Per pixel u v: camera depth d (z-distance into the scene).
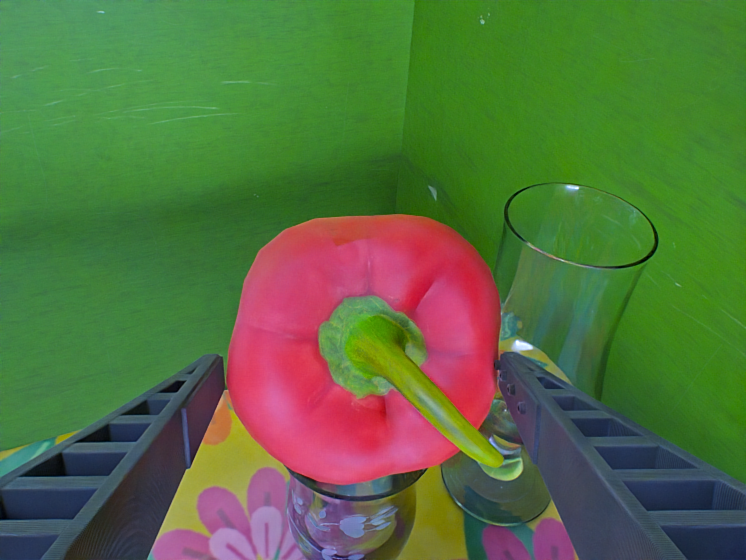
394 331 0.161
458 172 0.724
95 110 0.668
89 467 0.108
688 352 0.457
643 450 0.109
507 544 0.347
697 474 0.099
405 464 0.160
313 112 0.774
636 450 0.109
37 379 0.861
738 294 0.407
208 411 0.146
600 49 0.475
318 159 0.821
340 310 0.160
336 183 0.857
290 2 0.679
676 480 0.097
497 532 0.352
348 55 0.745
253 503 0.357
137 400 0.130
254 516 0.351
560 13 0.508
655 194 0.455
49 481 0.097
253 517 0.351
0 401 0.860
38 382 0.865
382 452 0.157
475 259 0.168
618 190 0.489
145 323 0.876
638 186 0.468
